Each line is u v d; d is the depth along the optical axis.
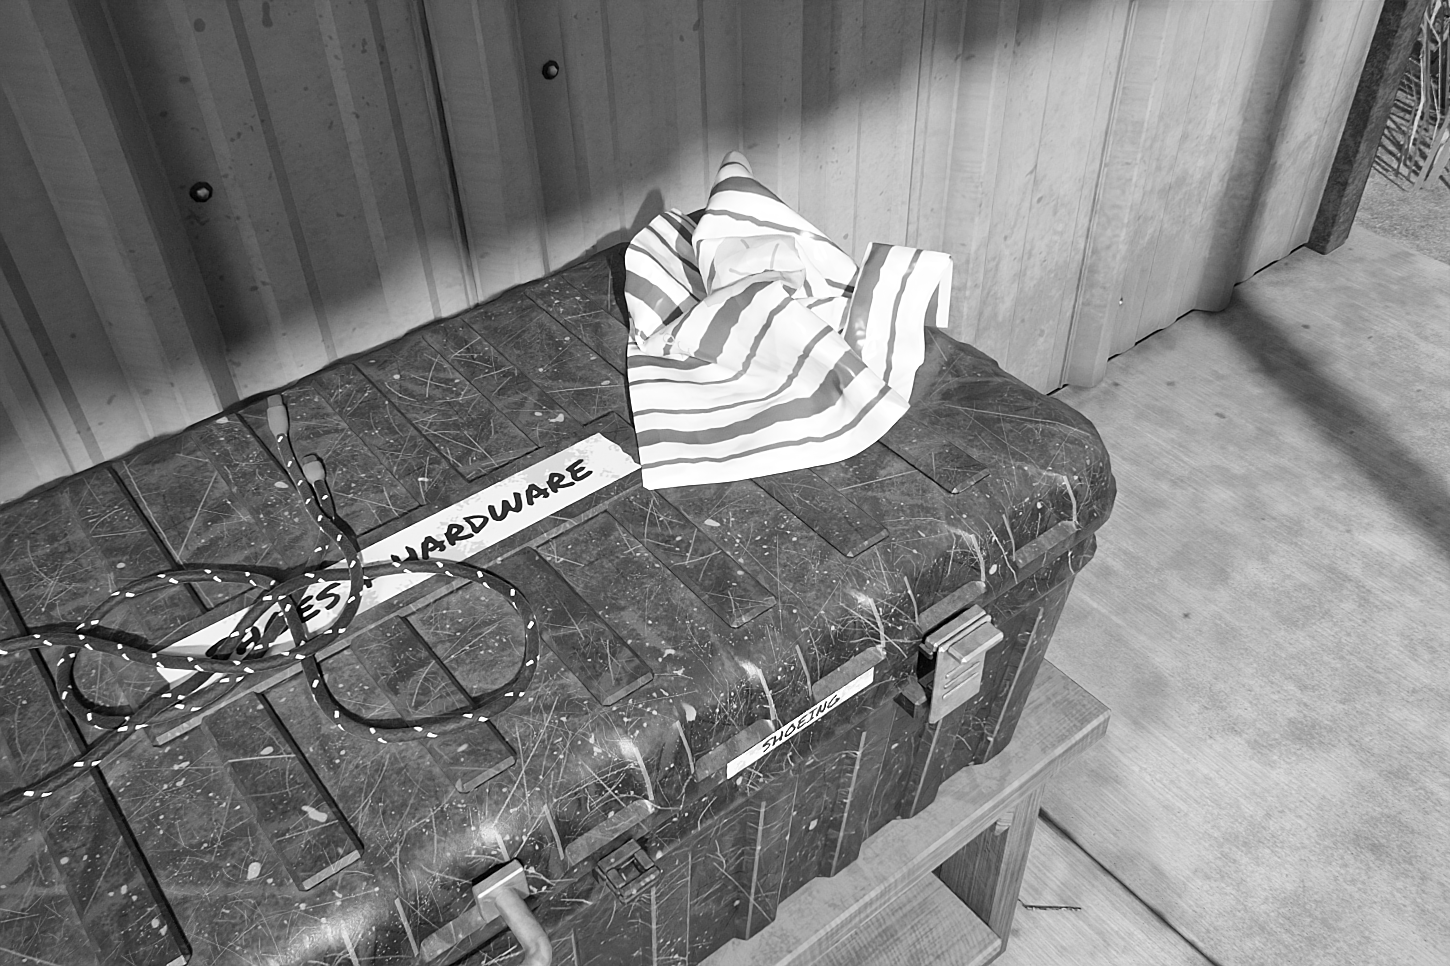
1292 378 1.969
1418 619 1.610
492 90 1.045
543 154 1.148
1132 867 1.370
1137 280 1.923
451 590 0.748
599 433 0.843
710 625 0.728
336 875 0.618
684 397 0.861
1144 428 1.894
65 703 0.693
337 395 0.884
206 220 0.987
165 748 0.677
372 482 0.826
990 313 1.733
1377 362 1.992
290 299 1.062
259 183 0.993
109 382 1.008
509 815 0.647
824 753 0.832
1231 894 1.343
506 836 0.644
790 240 0.847
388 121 1.033
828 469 0.821
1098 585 1.669
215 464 0.837
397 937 0.621
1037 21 1.470
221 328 1.042
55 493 0.828
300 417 0.877
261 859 0.626
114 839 0.630
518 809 0.650
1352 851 1.376
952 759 1.001
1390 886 1.344
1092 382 1.947
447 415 0.874
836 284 0.906
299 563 0.766
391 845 0.630
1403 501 1.765
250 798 0.645
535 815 0.651
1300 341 2.037
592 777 0.671
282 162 1.000
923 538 0.778
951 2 1.370
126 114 0.894
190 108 0.936
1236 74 1.795
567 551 0.775
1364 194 2.358
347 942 0.608
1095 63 1.576
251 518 0.805
